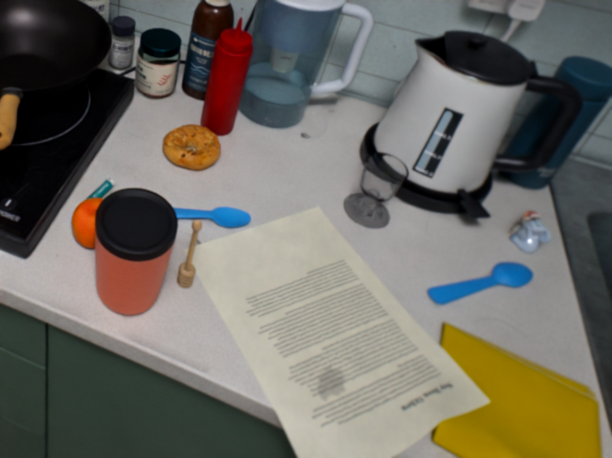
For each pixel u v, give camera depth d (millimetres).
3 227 727
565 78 830
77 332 700
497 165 877
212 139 912
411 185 871
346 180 904
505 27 924
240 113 1009
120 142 927
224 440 735
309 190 880
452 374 671
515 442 617
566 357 710
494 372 676
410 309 739
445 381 664
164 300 717
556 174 951
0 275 726
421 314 735
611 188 939
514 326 735
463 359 685
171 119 981
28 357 813
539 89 797
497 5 879
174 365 660
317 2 846
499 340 718
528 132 891
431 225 849
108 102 932
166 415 756
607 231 920
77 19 1013
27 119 886
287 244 798
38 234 746
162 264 643
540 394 661
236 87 898
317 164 926
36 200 764
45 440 938
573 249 834
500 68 777
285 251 789
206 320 702
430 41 847
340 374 666
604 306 768
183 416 742
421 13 958
